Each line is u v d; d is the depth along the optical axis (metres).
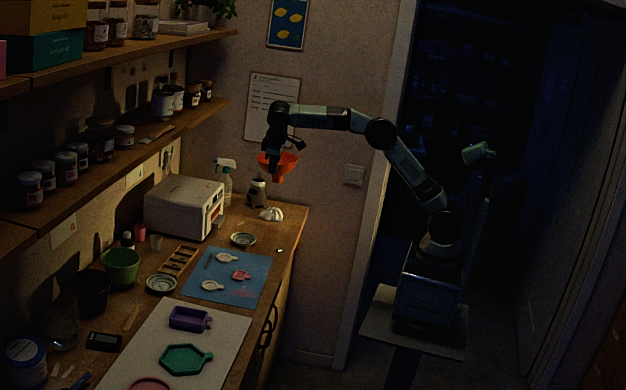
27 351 1.007
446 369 2.704
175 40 1.451
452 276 1.632
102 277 1.401
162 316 1.388
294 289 2.478
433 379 2.613
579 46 2.936
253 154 2.271
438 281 1.594
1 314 1.097
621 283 2.235
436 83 5.315
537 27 5.268
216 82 2.181
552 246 2.833
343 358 2.569
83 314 1.336
